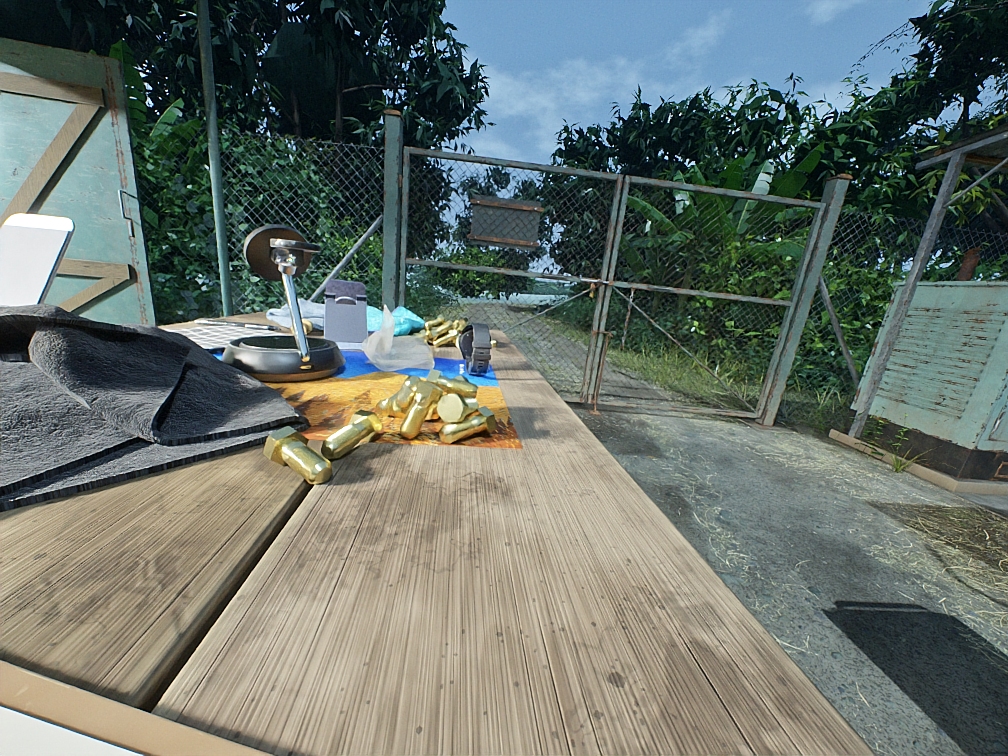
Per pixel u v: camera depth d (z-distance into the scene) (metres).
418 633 0.112
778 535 1.557
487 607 0.124
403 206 2.526
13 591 0.110
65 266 2.280
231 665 0.097
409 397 0.259
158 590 0.117
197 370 0.264
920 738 0.820
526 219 2.616
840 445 2.818
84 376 0.200
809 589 1.258
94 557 0.126
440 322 0.662
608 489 0.211
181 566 0.127
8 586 0.112
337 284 0.579
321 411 0.280
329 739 0.084
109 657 0.096
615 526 0.177
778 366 2.981
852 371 3.094
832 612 1.166
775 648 0.120
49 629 0.101
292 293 0.343
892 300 2.644
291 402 0.292
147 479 0.173
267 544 0.149
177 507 0.156
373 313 0.708
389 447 0.234
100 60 2.063
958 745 0.811
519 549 0.154
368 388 0.349
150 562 0.127
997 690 0.951
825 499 1.921
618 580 0.143
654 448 2.369
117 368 0.215
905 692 0.925
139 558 0.128
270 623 0.110
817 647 1.034
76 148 2.148
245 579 0.134
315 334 0.610
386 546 0.148
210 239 2.669
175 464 0.185
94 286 2.344
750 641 0.122
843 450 2.712
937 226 2.387
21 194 2.138
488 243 2.650
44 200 2.183
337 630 0.110
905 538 1.630
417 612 0.120
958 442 2.201
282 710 0.089
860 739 0.095
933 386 2.343
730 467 2.200
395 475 0.202
